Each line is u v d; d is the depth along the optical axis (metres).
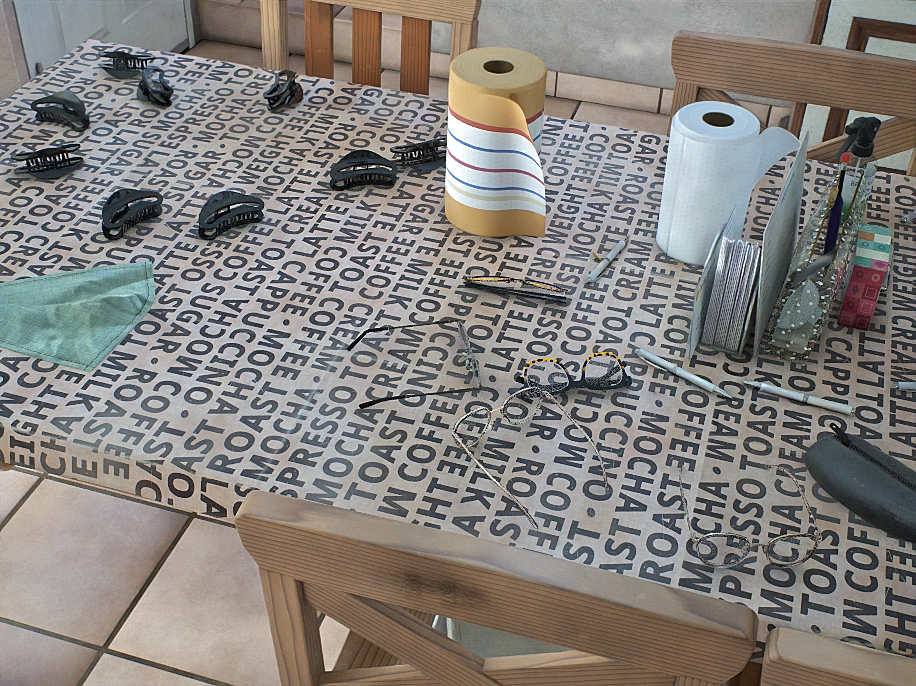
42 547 2.212
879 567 1.215
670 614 0.977
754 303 1.457
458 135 1.613
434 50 3.792
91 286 1.565
